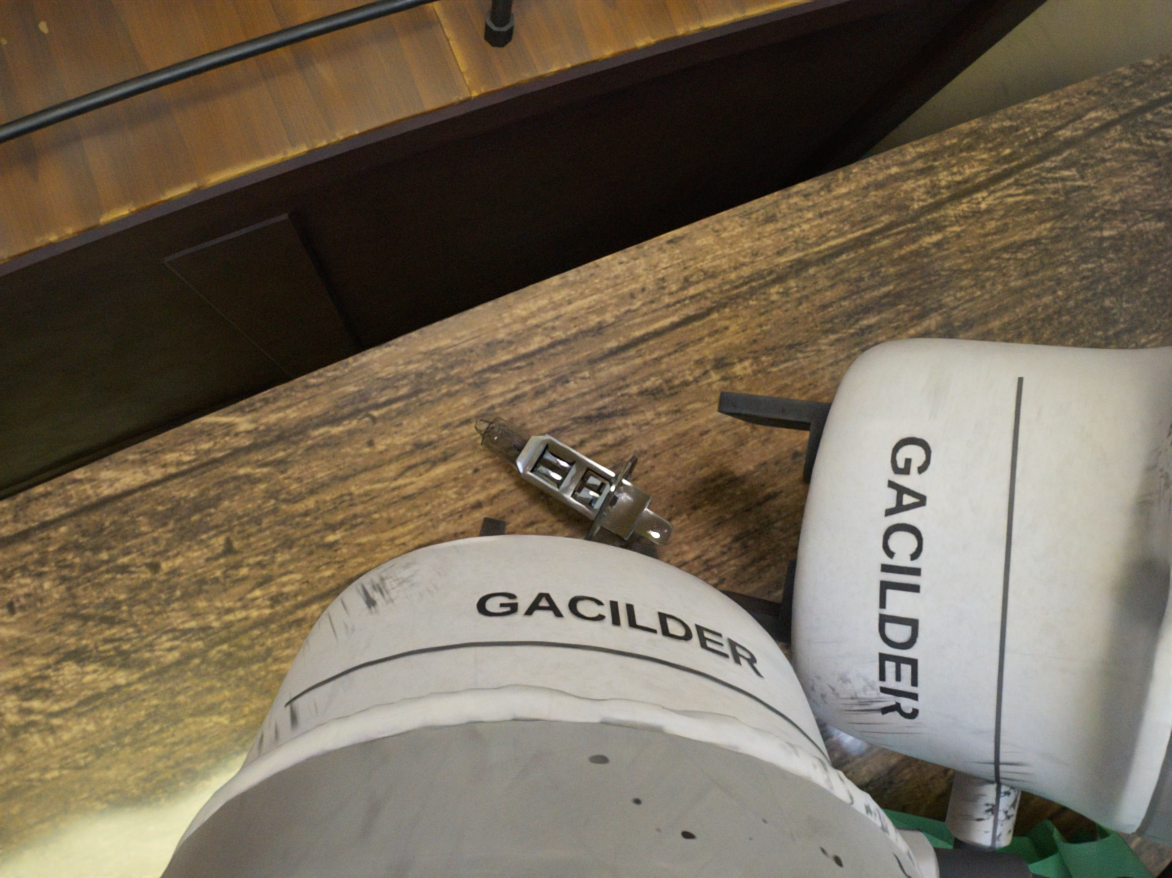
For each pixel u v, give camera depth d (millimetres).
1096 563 105
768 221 215
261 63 300
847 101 624
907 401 128
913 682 121
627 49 328
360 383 191
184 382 628
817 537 130
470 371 196
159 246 367
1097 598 105
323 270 519
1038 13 569
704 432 205
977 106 663
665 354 205
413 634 90
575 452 187
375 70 308
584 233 699
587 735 58
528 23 321
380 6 267
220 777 176
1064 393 118
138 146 289
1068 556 108
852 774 202
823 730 202
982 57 636
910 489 122
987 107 653
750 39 358
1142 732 93
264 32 302
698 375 206
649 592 102
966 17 516
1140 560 101
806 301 214
